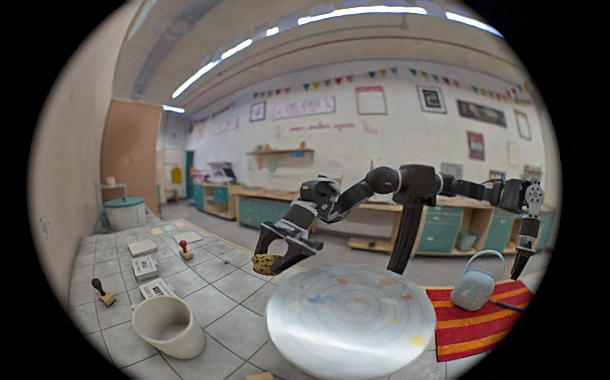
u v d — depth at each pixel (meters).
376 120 2.118
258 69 2.539
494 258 0.824
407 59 1.571
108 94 0.513
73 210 0.185
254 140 3.274
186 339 0.084
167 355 0.062
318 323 0.110
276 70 2.619
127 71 1.220
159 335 0.090
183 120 4.752
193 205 4.355
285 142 2.922
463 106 1.278
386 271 0.195
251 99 3.242
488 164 1.206
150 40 0.807
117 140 0.961
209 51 1.668
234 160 3.620
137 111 1.090
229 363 0.090
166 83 2.298
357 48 1.676
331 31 1.342
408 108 1.825
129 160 1.156
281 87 2.839
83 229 0.251
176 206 4.022
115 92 1.626
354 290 0.162
